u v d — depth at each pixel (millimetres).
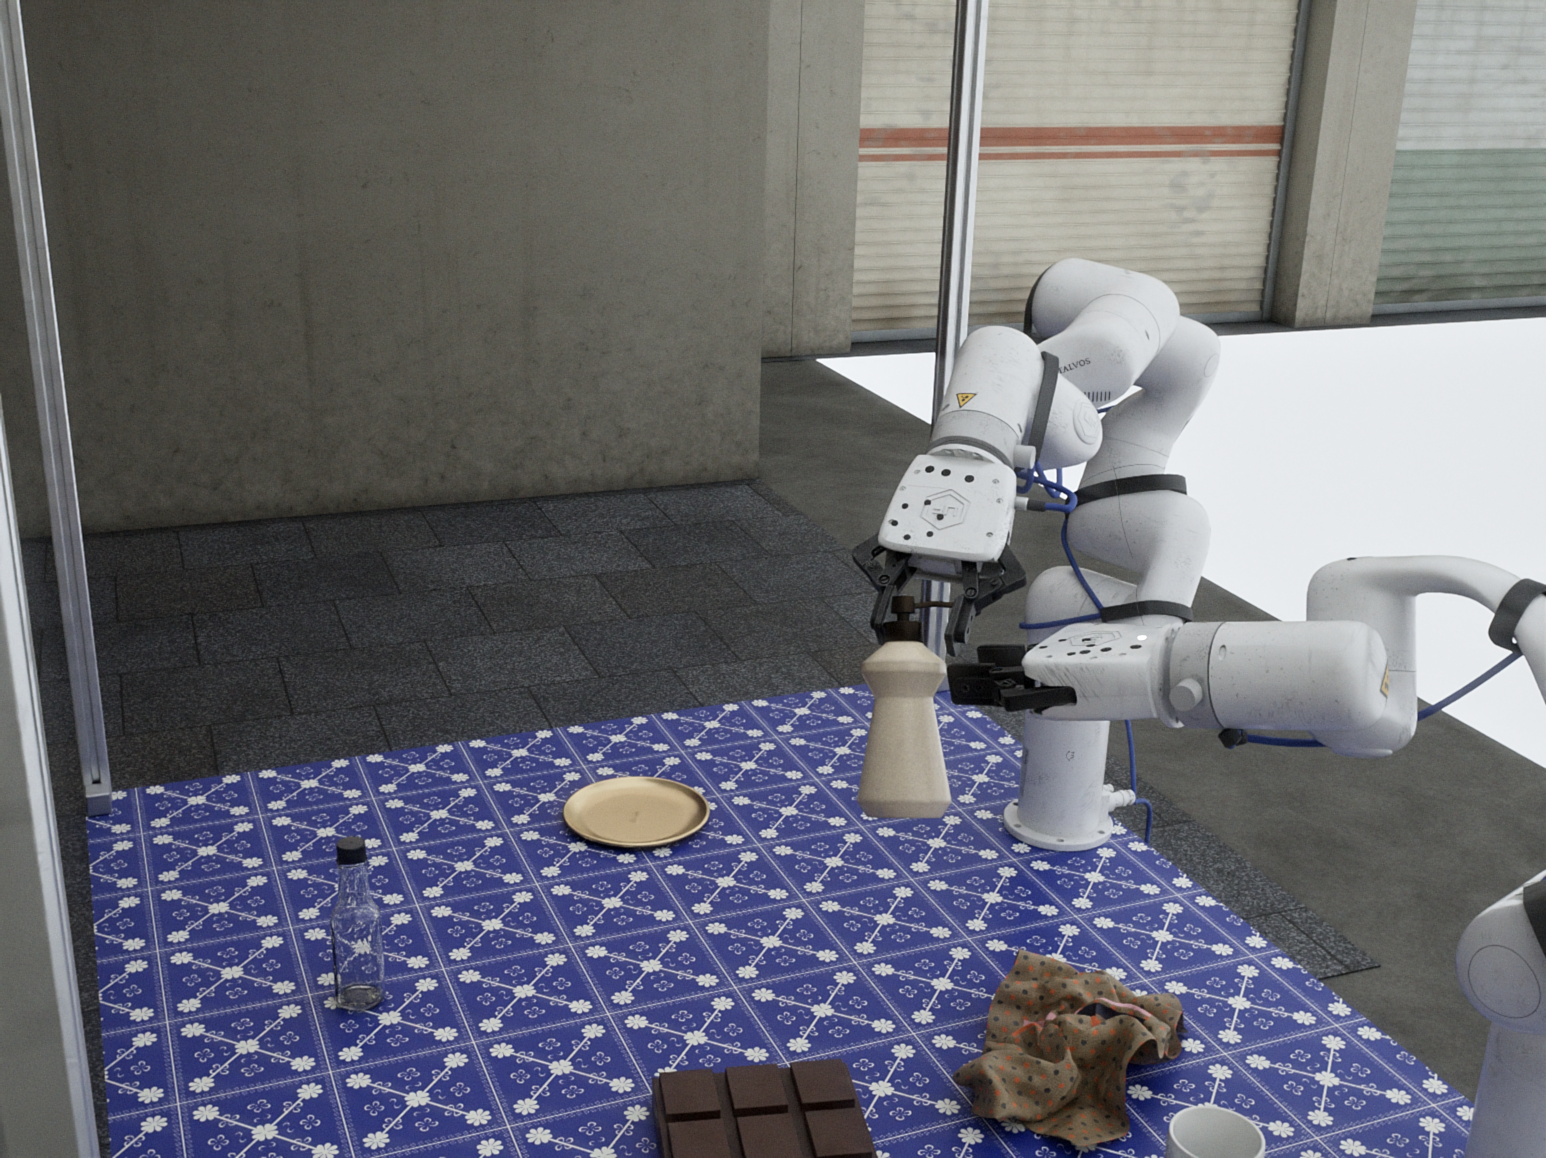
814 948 1720
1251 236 9422
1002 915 1790
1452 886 3631
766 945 1723
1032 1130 1456
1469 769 4176
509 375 5907
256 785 2024
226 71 5268
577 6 5582
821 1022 1599
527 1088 1494
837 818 1985
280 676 4510
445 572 5309
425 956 1687
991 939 1745
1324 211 9246
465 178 5634
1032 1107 1460
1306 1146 1448
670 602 5112
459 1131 1437
